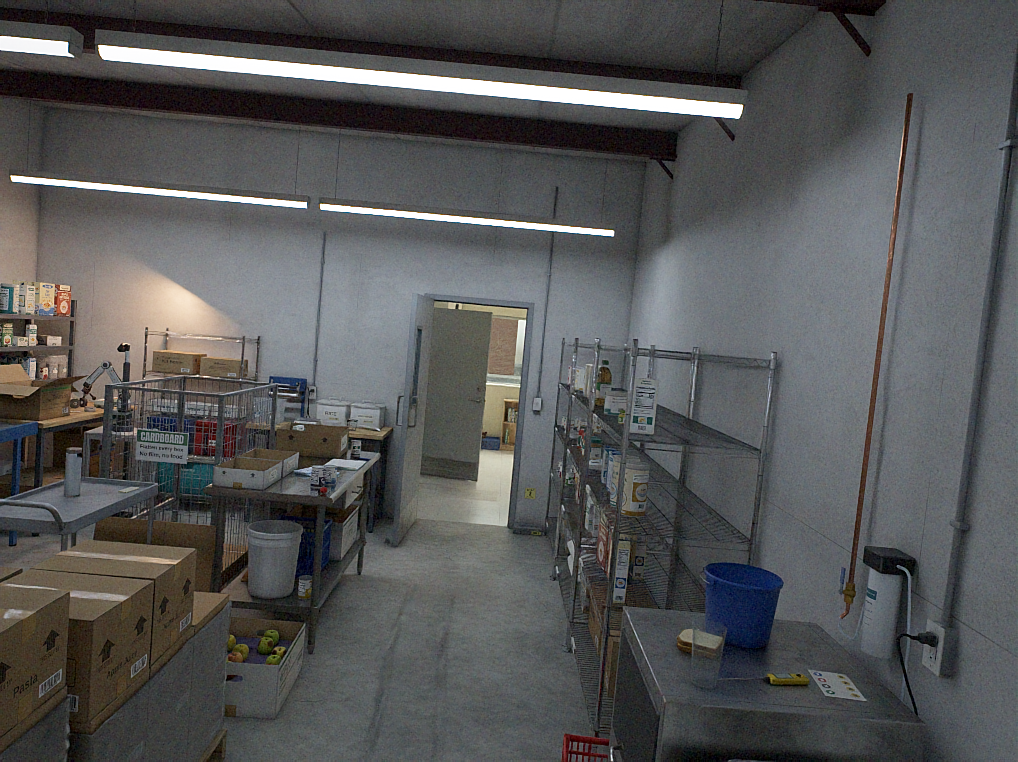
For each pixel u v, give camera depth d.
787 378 2.953
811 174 2.894
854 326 2.424
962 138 1.920
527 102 4.881
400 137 6.600
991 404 1.714
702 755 1.737
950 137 1.975
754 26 3.167
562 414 6.910
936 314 1.966
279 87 5.092
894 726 1.734
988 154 1.807
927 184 2.066
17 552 5.137
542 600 5.123
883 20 2.412
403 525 6.248
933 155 2.049
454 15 3.359
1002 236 1.728
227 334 6.851
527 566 5.857
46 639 1.718
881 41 2.413
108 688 2.034
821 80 2.879
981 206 1.817
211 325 6.845
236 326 6.847
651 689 1.870
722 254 4.025
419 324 6.123
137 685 2.196
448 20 3.435
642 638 2.094
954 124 1.962
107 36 2.492
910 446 2.034
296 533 4.050
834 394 2.525
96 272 6.810
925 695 1.866
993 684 1.625
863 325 2.363
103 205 6.771
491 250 6.809
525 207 6.785
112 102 5.384
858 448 2.324
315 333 6.853
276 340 6.856
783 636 2.206
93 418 6.156
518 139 5.478
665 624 2.218
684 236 4.963
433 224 6.792
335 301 6.835
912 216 2.129
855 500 2.313
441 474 9.101
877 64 2.427
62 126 6.724
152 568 2.347
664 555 4.280
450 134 5.407
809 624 2.328
